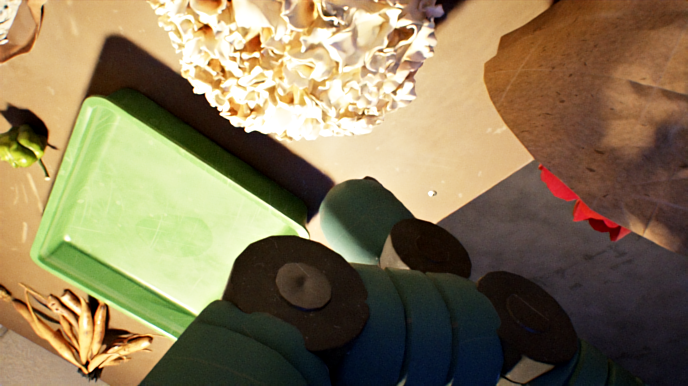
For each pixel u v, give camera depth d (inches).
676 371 74.85
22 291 31.74
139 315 26.80
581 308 71.51
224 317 3.64
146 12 17.32
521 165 17.51
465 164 18.03
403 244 7.13
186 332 3.53
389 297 4.28
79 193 23.79
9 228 27.65
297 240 4.39
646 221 9.81
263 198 19.19
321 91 13.00
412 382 4.20
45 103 21.14
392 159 18.66
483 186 18.44
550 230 64.28
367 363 4.03
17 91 21.10
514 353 4.45
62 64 19.63
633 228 9.86
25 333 35.41
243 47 12.73
